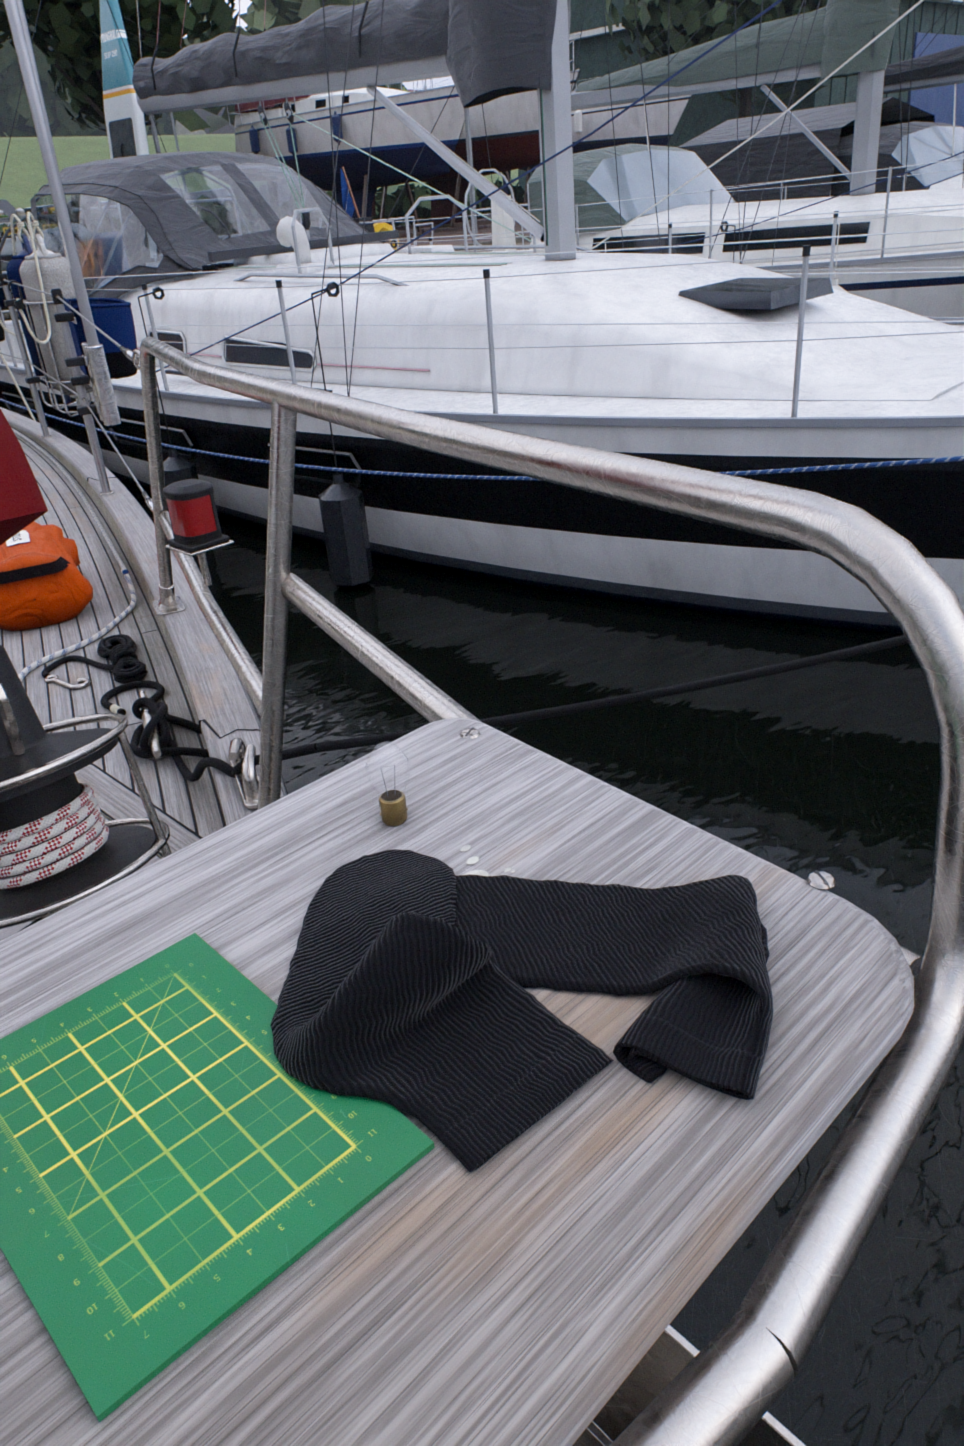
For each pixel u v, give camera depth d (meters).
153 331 6.144
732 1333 0.334
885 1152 0.391
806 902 0.488
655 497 0.528
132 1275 0.338
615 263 5.699
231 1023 0.439
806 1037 0.413
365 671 4.495
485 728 0.669
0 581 2.184
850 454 3.891
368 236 7.757
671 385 4.615
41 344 3.833
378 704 4.192
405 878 0.515
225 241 7.350
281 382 0.973
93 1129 0.393
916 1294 1.866
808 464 3.991
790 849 3.098
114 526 2.912
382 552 5.805
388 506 5.380
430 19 5.787
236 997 0.453
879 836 3.125
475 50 5.547
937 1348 1.780
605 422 4.289
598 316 4.891
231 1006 0.448
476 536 5.167
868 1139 0.394
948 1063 0.433
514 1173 0.366
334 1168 0.369
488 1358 0.309
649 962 0.452
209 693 1.632
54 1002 0.464
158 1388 0.308
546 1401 0.297
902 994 0.433
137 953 0.490
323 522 5.332
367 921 0.487
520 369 5.088
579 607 4.990
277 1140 0.382
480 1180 0.364
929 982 0.454
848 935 0.465
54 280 3.717
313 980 0.458
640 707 4.000
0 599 2.211
